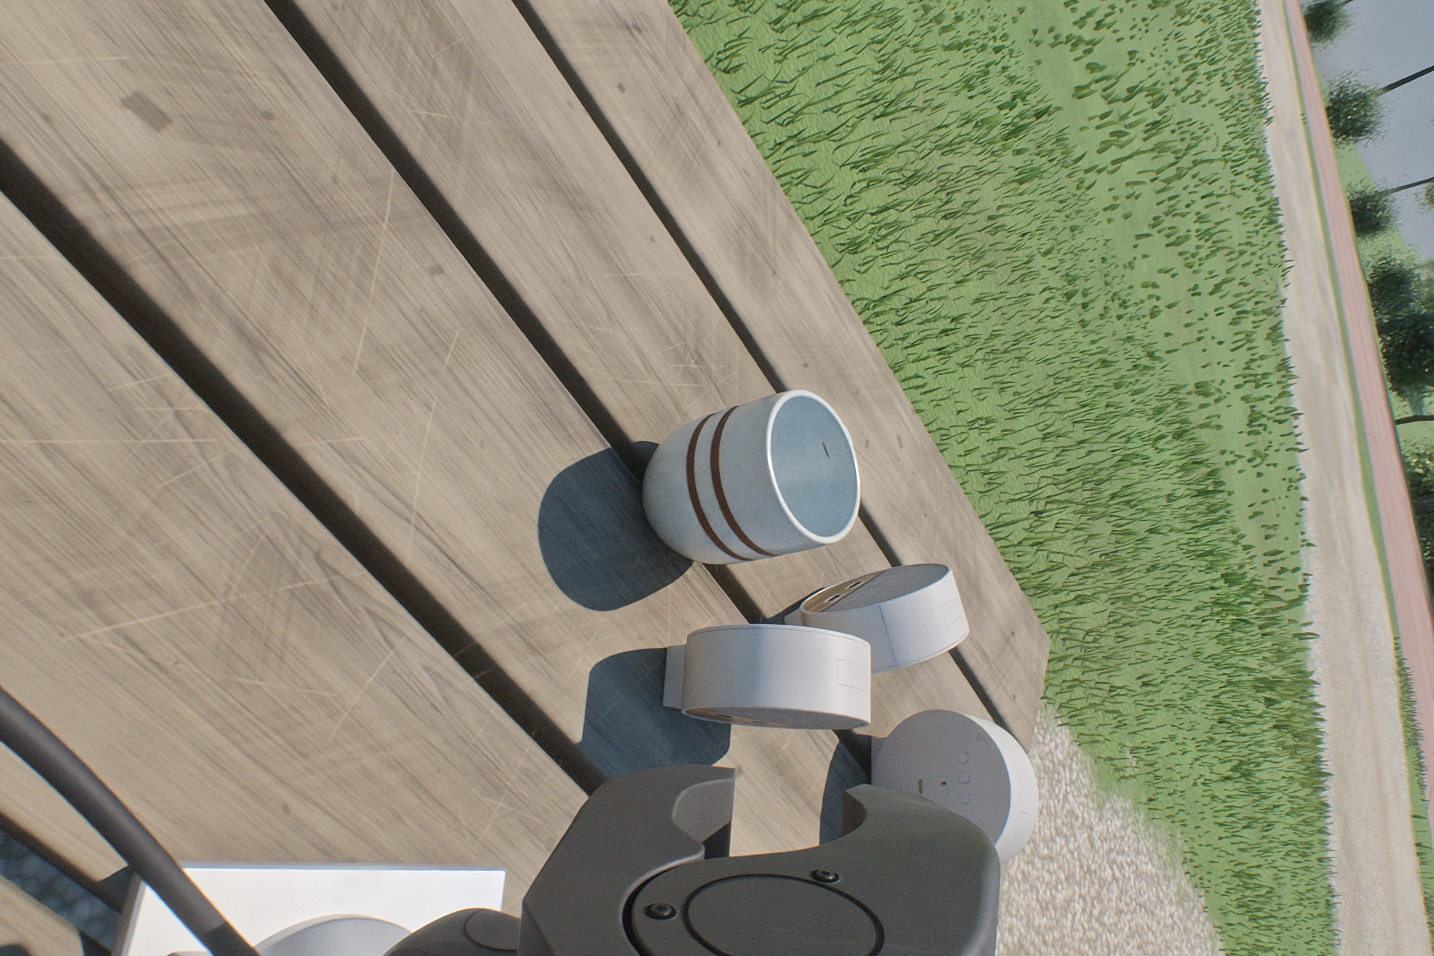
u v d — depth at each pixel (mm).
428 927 245
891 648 490
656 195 556
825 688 405
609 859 135
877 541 670
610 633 445
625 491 474
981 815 516
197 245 336
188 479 315
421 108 429
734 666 411
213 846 296
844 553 617
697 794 178
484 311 431
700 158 594
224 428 331
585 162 508
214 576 315
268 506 334
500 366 431
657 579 477
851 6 2607
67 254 323
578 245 489
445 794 361
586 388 475
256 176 359
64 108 311
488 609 396
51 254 299
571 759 425
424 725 361
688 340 542
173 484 311
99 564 289
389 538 368
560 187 489
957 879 136
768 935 115
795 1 2317
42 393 288
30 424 284
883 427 697
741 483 415
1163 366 4549
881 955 111
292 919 296
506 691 406
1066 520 2958
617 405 484
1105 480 3324
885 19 2762
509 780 384
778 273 634
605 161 522
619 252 513
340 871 310
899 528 681
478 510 403
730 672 411
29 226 297
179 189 335
